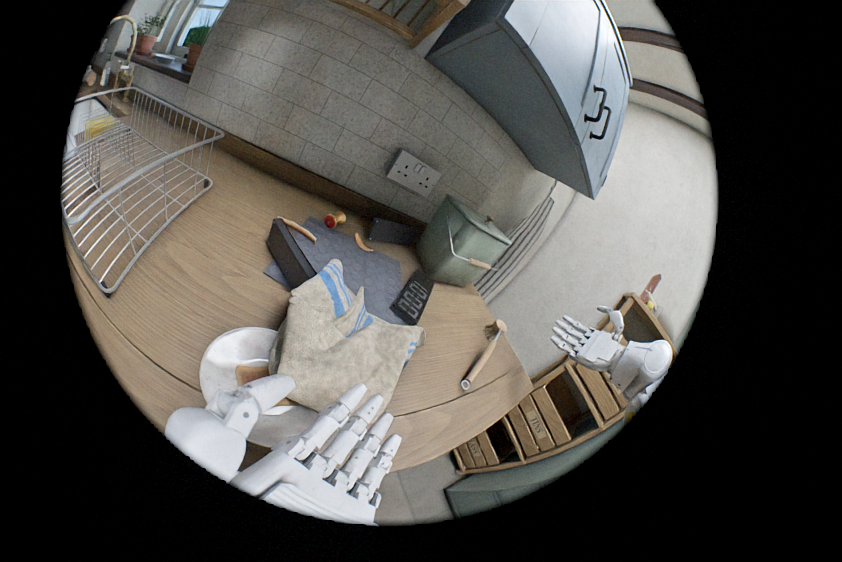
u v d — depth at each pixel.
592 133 0.257
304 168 0.509
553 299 0.751
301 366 0.106
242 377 0.087
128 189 0.101
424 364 0.225
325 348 0.132
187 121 0.328
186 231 0.177
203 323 0.109
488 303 1.158
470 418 0.134
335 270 0.214
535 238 0.707
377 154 0.527
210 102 0.342
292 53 0.356
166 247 0.131
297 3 0.284
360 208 0.580
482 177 0.630
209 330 0.109
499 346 0.323
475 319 0.393
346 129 0.480
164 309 0.077
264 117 0.414
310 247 0.337
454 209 0.473
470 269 0.472
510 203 0.731
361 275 0.350
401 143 0.526
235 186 0.340
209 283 0.155
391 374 0.162
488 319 0.414
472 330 0.349
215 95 0.339
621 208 0.521
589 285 0.577
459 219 0.441
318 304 0.171
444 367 0.230
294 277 0.229
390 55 0.410
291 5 0.283
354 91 0.439
